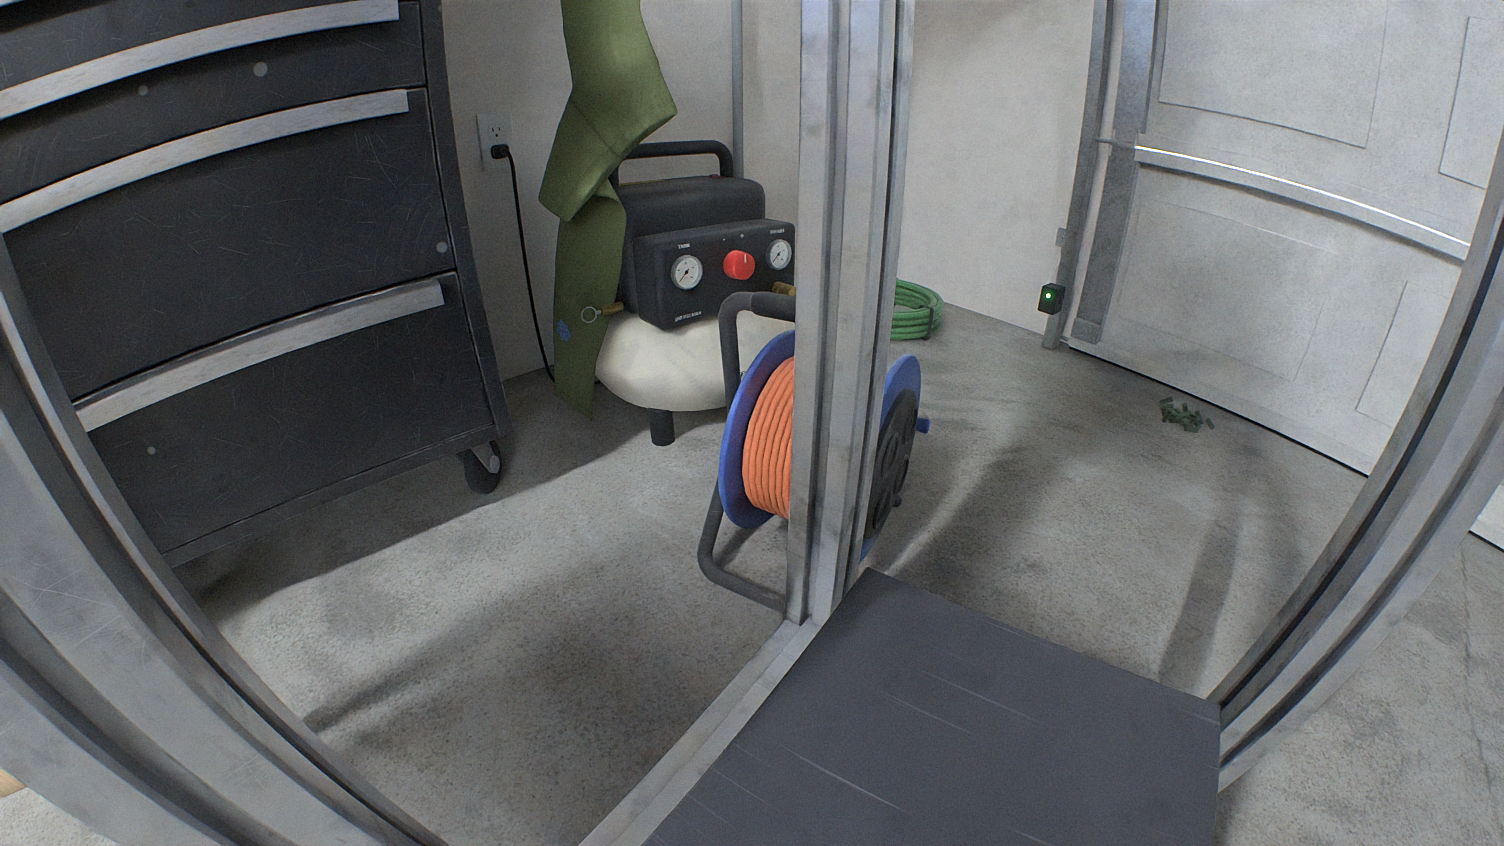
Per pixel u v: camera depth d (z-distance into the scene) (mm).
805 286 260
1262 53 648
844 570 354
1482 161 385
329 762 104
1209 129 810
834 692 225
